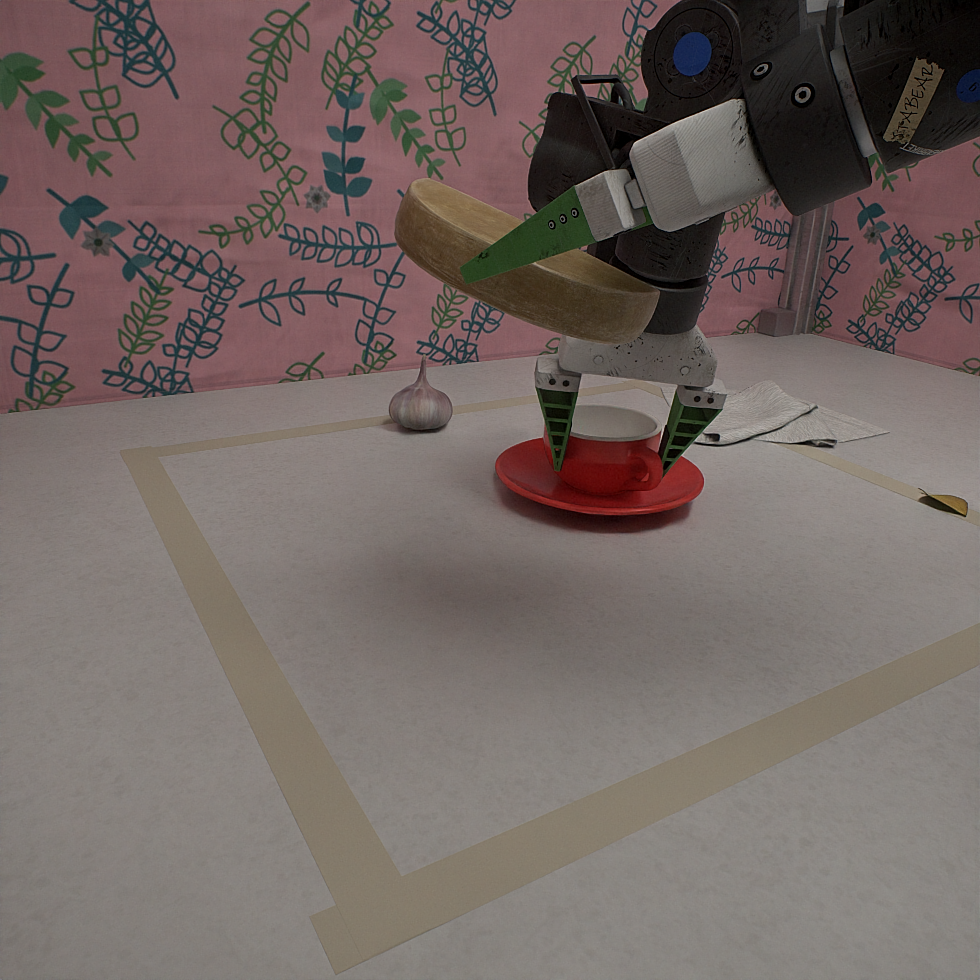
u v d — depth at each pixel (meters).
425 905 0.297
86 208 0.765
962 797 0.357
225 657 0.434
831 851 0.327
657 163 0.301
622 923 0.293
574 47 0.956
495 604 0.494
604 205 0.300
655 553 0.564
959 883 0.314
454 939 0.285
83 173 0.754
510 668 0.435
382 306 0.948
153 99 0.761
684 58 0.434
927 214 1.089
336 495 0.636
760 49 0.309
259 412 0.819
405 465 0.700
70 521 0.577
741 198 0.308
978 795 0.358
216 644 0.444
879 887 0.311
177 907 0.293
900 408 0.914
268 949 0.279
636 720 0.398
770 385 0.858
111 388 0.831
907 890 0.310
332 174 0.868
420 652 0.445
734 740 0.387
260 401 0.853
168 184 0.793
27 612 0.467
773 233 1.219
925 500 0.668
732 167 0.303
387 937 0.284
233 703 0.399
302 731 0.382
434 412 0.763
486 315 1.022
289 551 0.548
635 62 1.003
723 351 1.142
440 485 0.662
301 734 0.380
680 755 0.376
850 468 0.730
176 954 0.276
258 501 0.620
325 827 0.329
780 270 1.254
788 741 0.388
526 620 0.479
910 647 0.466
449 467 0.699
